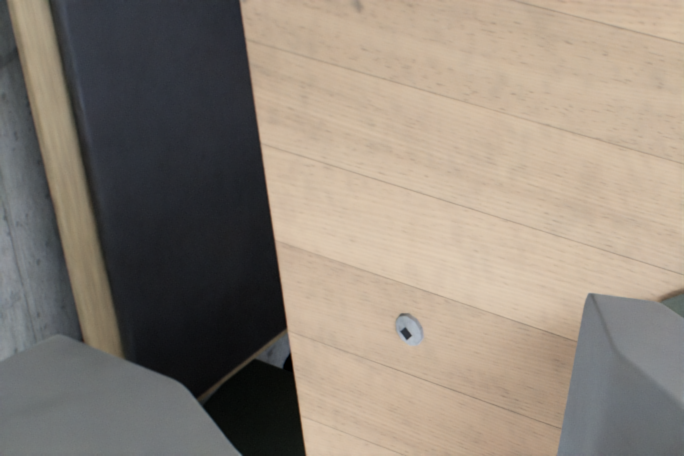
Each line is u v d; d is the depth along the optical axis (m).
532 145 0.667
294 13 0.694
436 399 0.764
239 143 1.803
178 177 1.751
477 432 0.762
